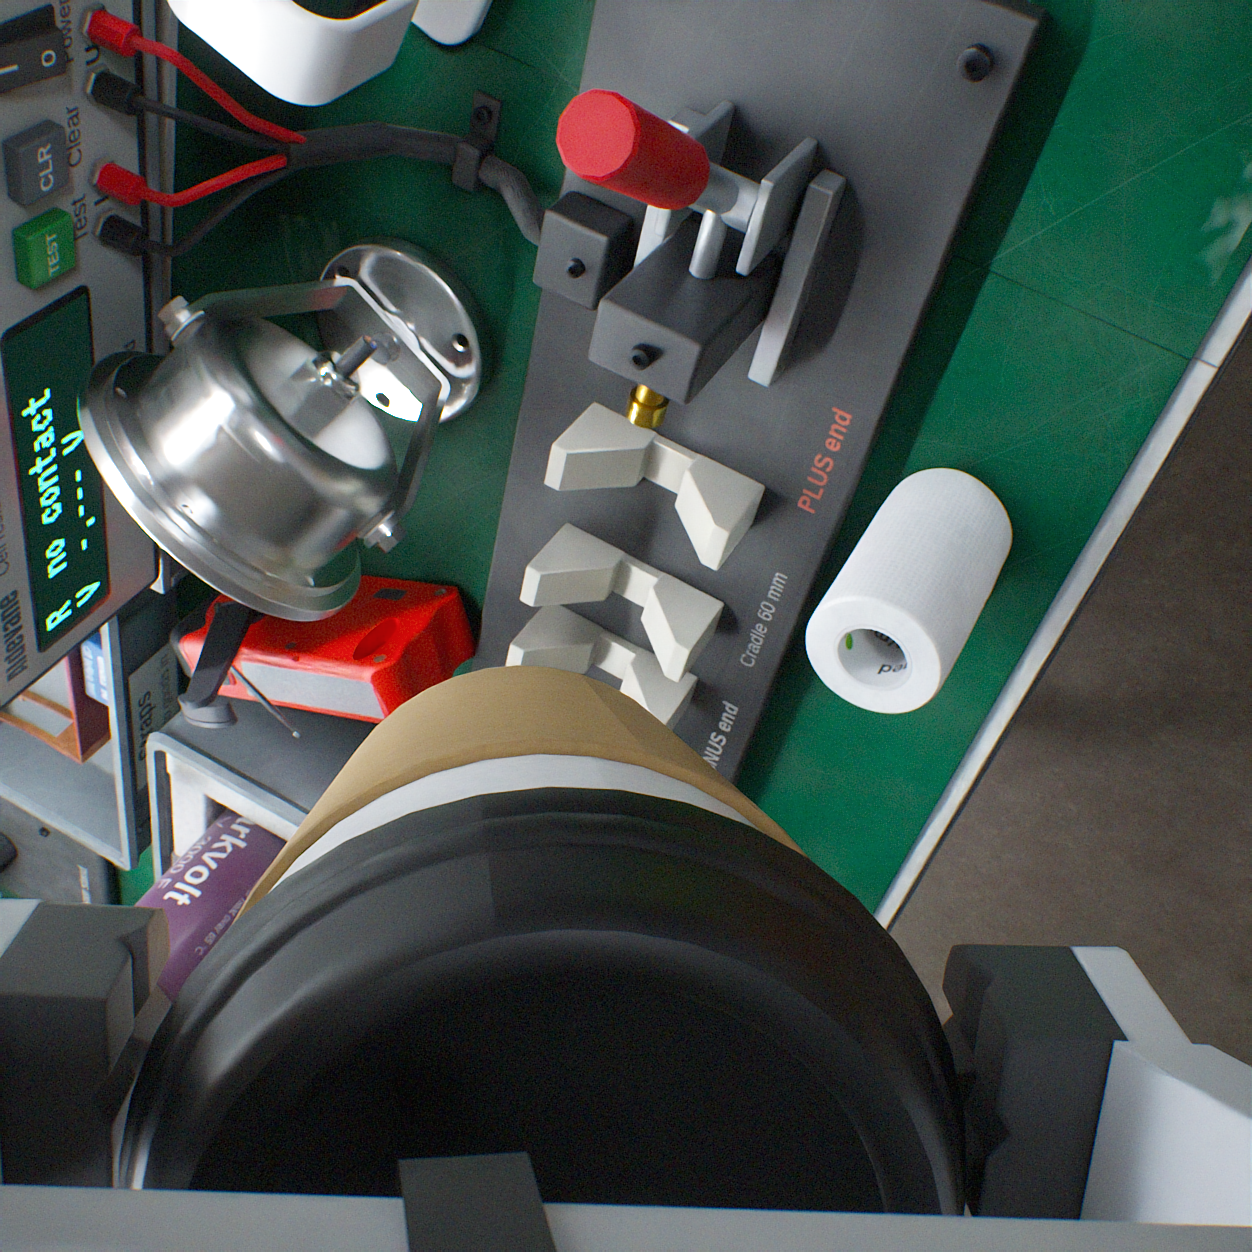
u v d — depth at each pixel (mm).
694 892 105
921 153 417
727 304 431
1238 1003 1683
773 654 556
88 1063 111
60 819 830
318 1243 74
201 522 470
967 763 563
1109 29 387
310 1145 102
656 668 580
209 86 440
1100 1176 116
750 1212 80
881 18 400
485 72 480
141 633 714
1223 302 415
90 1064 111
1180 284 417
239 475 469
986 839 1713
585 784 119
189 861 686
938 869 1778
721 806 130
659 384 428
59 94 434
